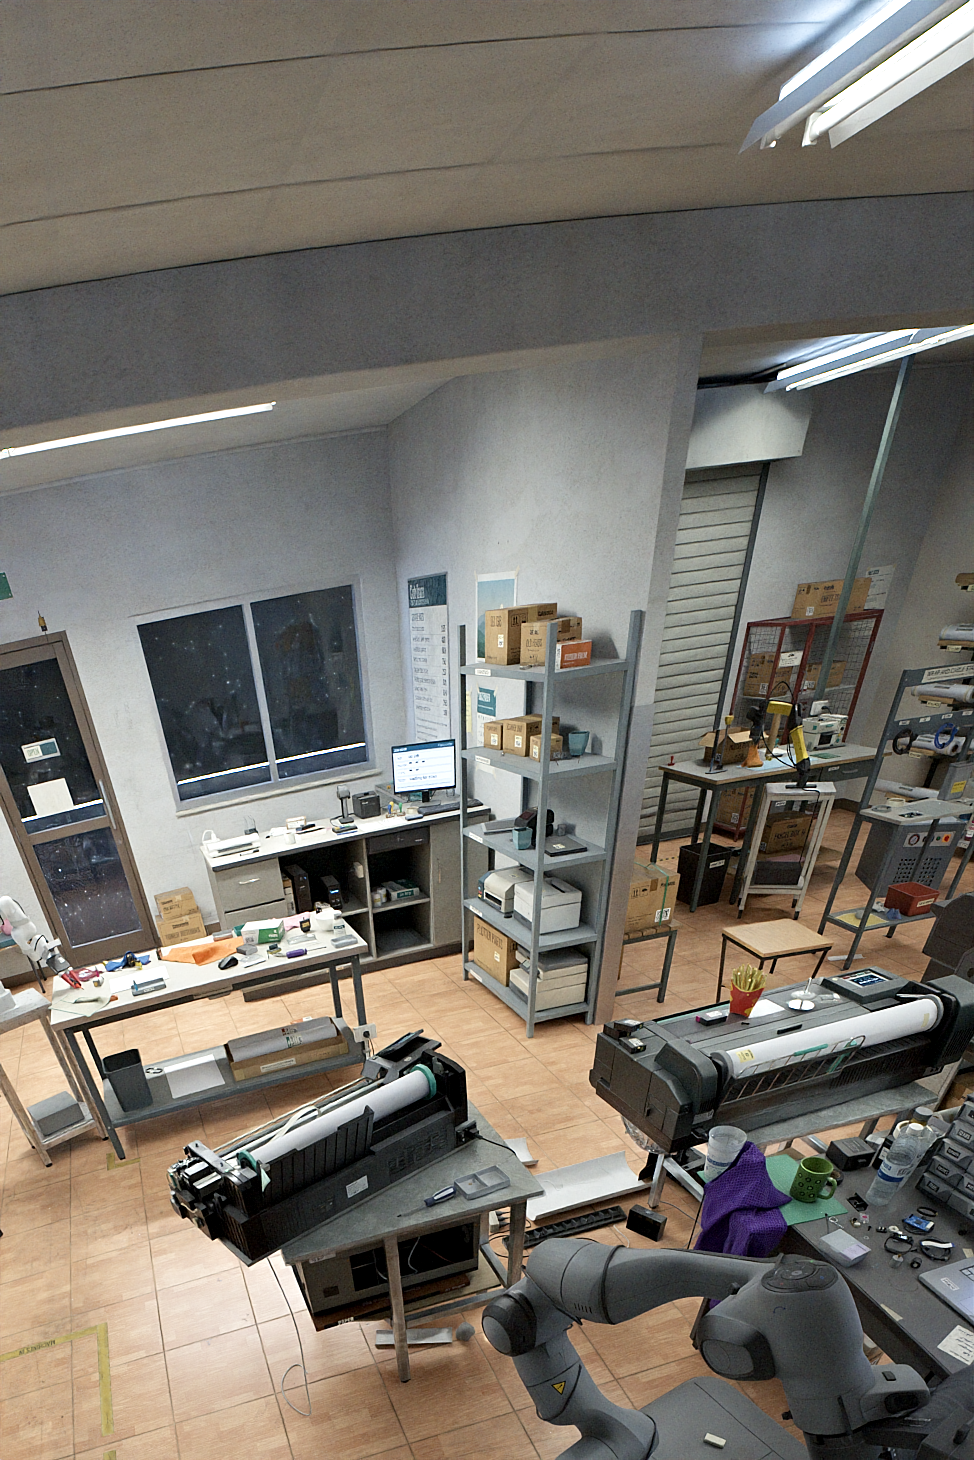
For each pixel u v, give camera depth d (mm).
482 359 2089
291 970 3295
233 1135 3807
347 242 1823
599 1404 1195
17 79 1081
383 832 4305
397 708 5160
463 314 1978
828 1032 2061
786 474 4611
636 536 2587
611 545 2722
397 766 4428
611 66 1287
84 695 4637
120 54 1072
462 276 1921
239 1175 1803
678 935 4873
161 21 1024
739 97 1434
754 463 4478
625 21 1176
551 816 3614
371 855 4893
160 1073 3929
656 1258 900
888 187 1923
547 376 2712
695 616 5103
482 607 3738
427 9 1088
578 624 2904
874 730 5965
